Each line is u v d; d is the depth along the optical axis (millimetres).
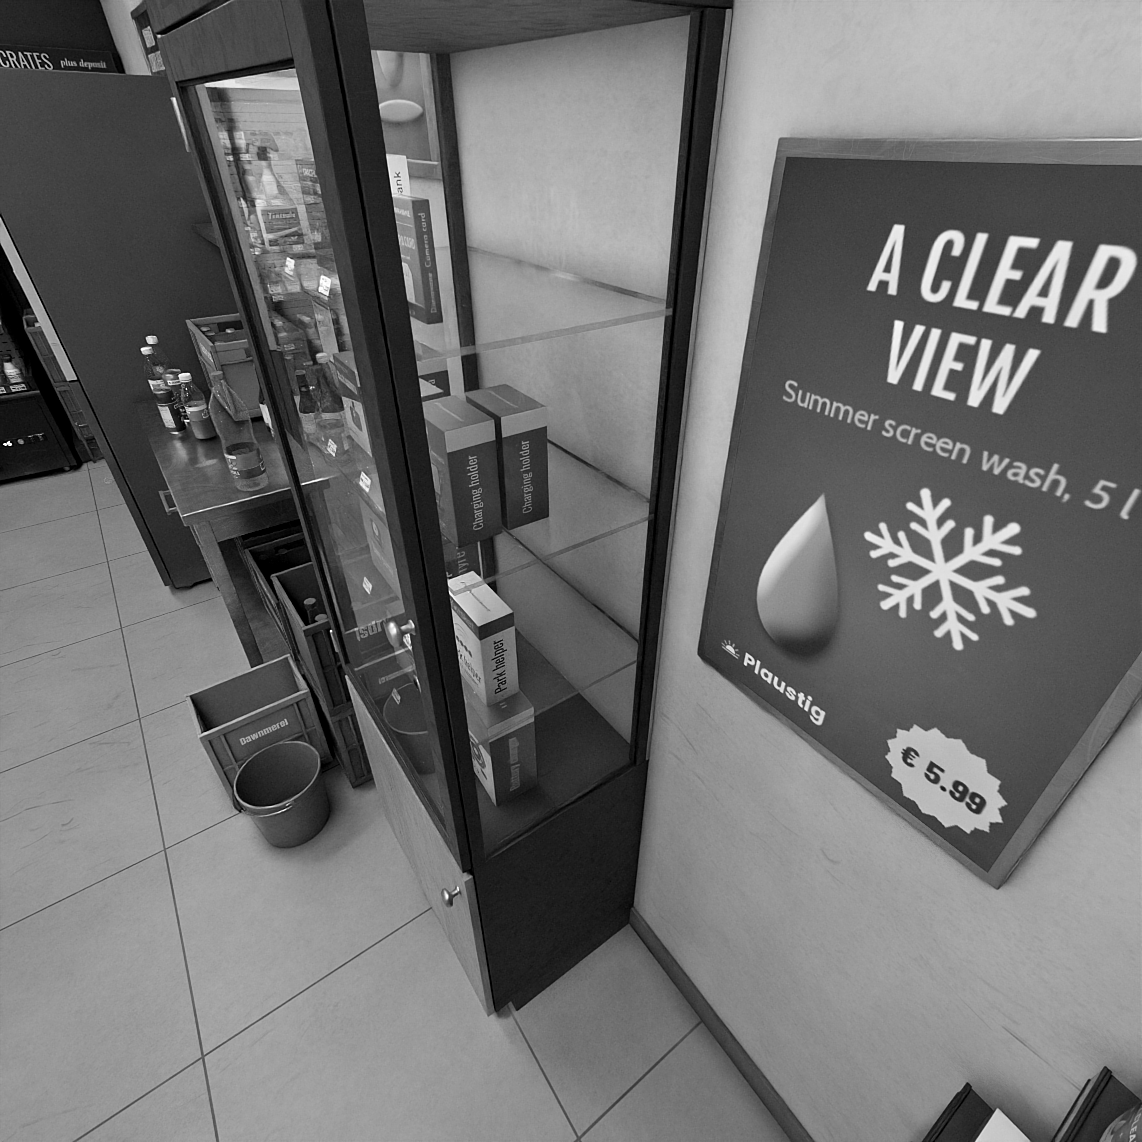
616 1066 1414
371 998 1524
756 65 628
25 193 1994
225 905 1706
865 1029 1002
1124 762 567
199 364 2462
